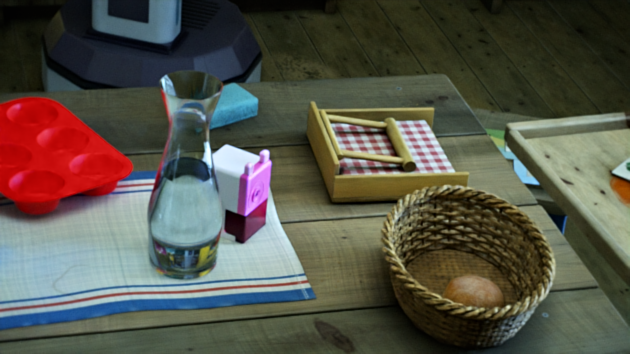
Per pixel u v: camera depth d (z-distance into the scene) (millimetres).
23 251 1840
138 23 3465
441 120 2240
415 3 4490
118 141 2096
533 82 4100
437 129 2214
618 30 4457
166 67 3460
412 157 2044
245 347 1716
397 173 2035
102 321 1733
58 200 1916
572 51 4298
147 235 1896
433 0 4521
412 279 1722
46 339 1695
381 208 2006
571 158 2190
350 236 1939
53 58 3538
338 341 1742
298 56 4104
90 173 2002
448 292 1777
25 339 1697
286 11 4354
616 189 2122
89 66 3467
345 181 1984
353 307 1806
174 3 3450
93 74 3464
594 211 2065
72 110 2161
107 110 2171
